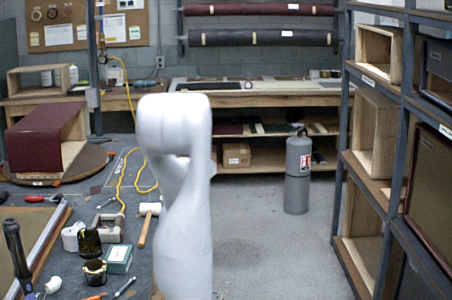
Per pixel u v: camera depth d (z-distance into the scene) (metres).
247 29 4.102
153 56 4.493
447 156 1.678
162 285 0.689
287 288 2.804
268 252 3.214
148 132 0.659
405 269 2.114
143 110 0.660
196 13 4.062
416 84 2.123
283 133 4.116
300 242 3.326
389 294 2.437
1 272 1.404
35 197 2.012
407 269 2.088
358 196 3.062
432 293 1.782
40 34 4.343
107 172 2.364
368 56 2.611
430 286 1.648
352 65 2.660
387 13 2.038
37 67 4.011
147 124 0.657
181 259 0.675
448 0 1.540
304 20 4.407
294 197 3.682
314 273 2.945
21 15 4.286
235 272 2.992
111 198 2.035
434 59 1.748
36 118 2.270
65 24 4.317
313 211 3.782
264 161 4.429
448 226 1.667
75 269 1.527
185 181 0.691
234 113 4.714
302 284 2.837
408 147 2.492
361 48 2.593
